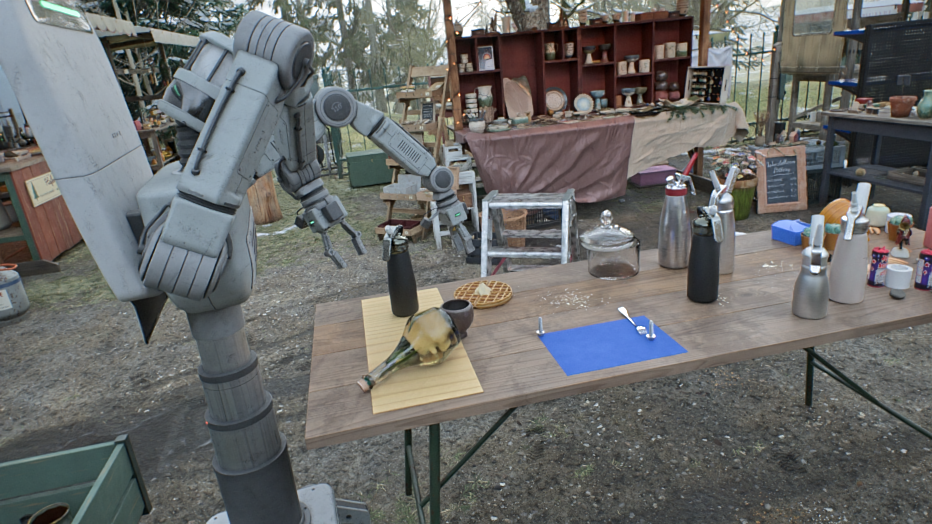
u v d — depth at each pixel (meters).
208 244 0.871
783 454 2.089
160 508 2.109
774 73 5.627
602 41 5.404
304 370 2.966
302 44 0.912
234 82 0.879
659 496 1.950
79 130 0.906
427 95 4.887
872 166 4.727
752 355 1.342
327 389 1.327
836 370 1.880
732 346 1.351
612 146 4.871
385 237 1.558
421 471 2.168
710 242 1.517
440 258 4.409
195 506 2.102
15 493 1.573
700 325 1.460
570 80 5.430
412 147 1.551
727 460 2.084
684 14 5.339
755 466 2.044
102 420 2.695
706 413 2.348
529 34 5.234
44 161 5.190
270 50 0.889
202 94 1.060
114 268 0.957
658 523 1.843
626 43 5.466
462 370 1.348
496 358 1.392
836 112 4.512
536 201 2.787
